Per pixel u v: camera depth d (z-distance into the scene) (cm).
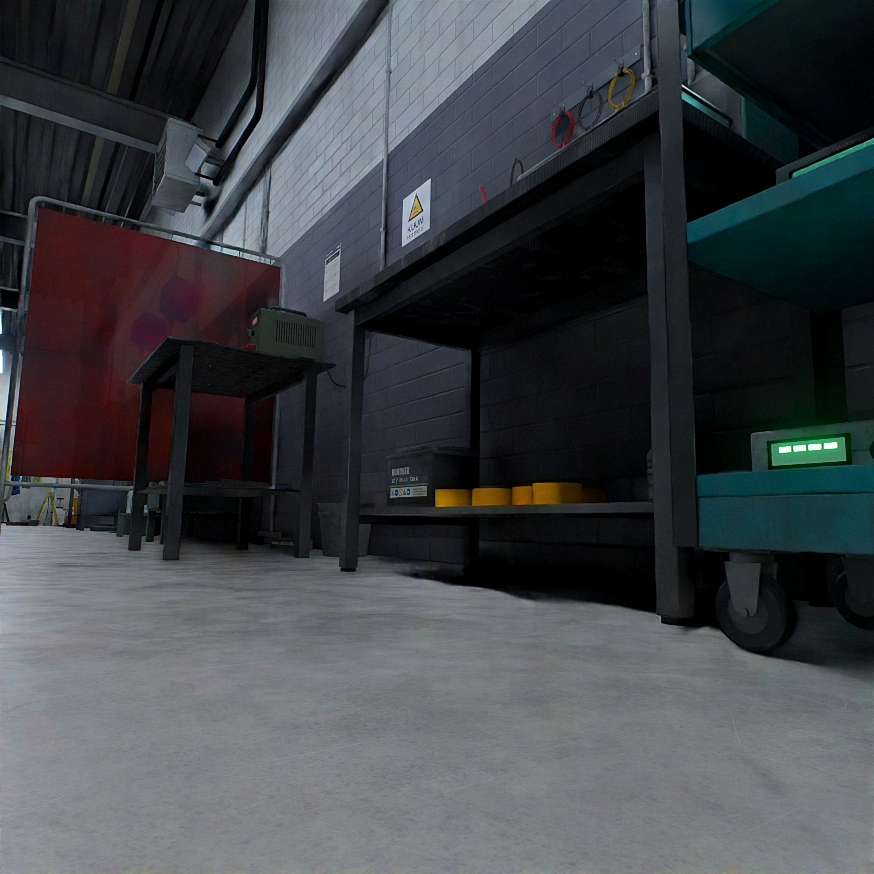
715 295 163.2
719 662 73.2
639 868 28.7
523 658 73.6
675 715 52.2
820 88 97.6
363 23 355.3
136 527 308.0
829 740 46.6
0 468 315.5
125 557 252.1
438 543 257.2
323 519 285.3
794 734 47.9
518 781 38.2
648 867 28.8
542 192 134.3
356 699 55.3
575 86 213.7
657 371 107.2
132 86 724.4
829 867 29.0
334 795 35.8
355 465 203.6
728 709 54.2
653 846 30.7
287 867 28.3
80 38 653.2
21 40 645.4
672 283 88.1
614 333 190.1
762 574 80.1
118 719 48.7
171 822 32.3
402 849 30.0
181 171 600.1
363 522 204.1
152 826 31.8
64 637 81.6
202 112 728.3
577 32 215.3
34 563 210.9
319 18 429.4
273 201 478.2
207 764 40.0
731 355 158.1
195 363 278.3
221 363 277.5
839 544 67.8
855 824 33.3
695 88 138.0
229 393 342.7
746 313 155.7
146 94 737.7
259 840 30.6
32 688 57.0
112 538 488.5
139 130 728.6
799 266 93.8
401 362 295.3
